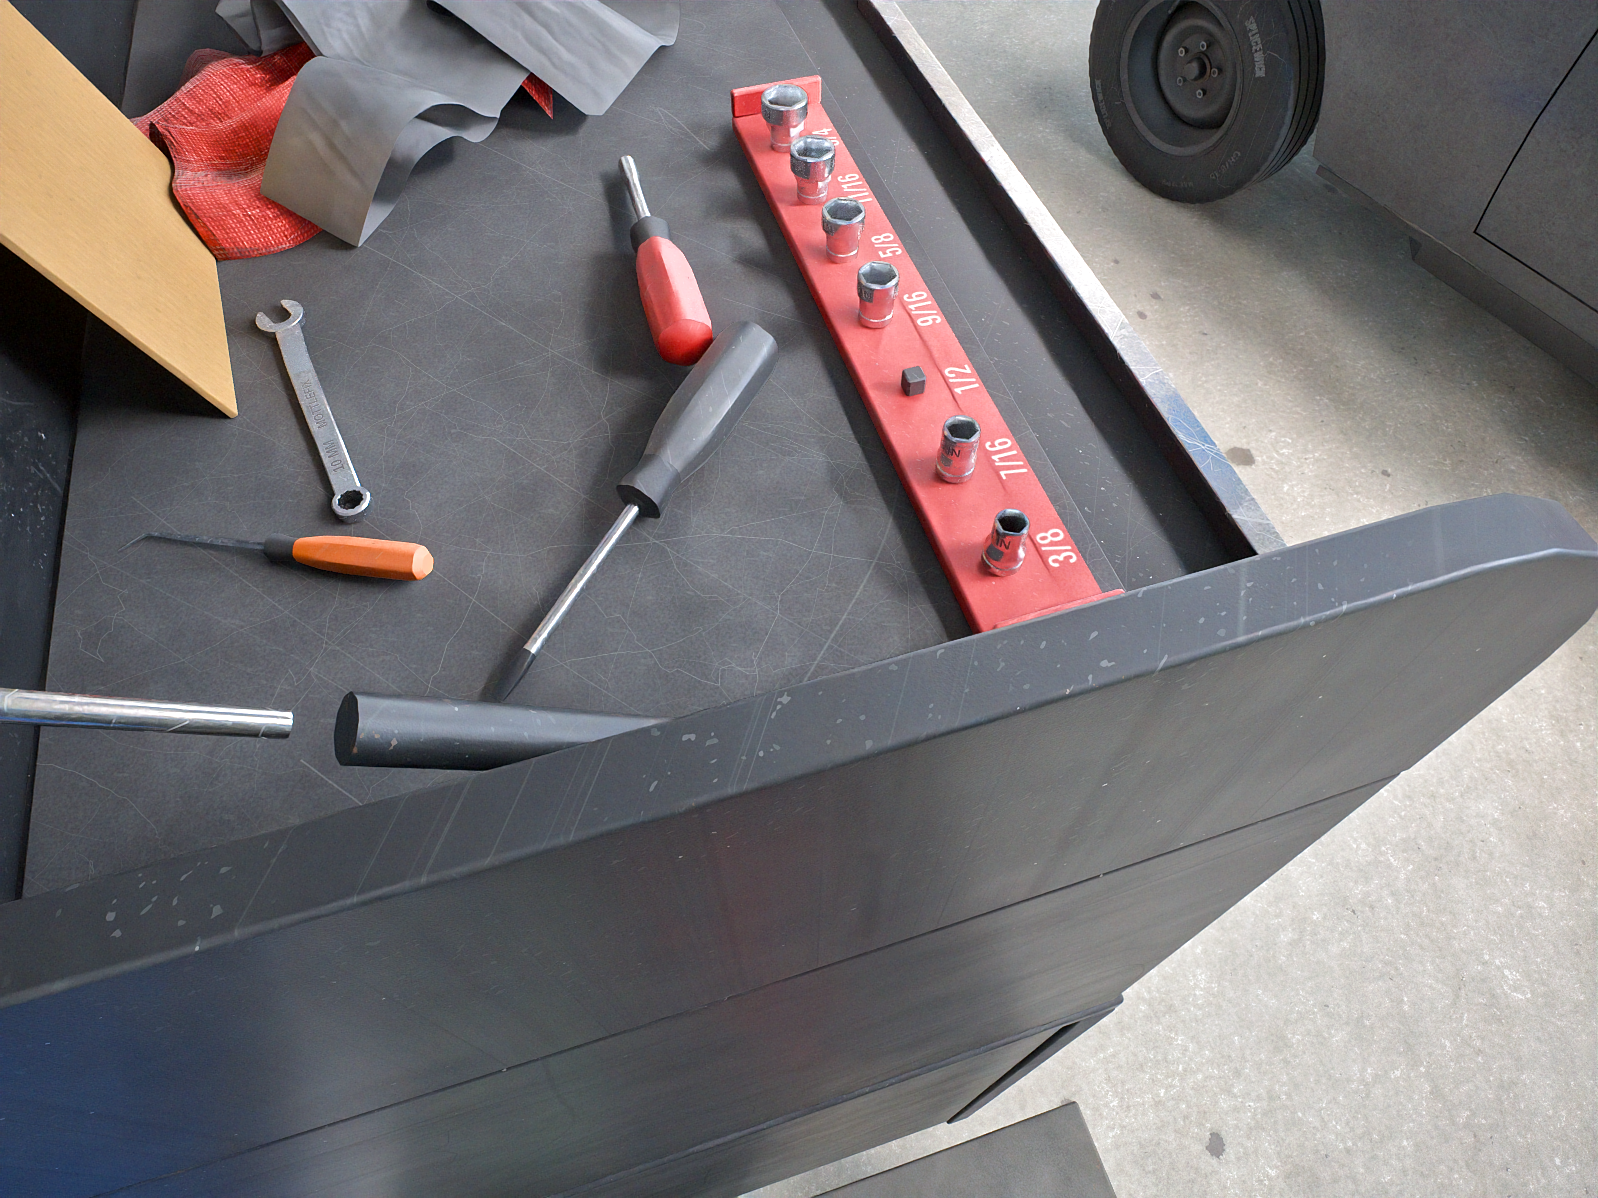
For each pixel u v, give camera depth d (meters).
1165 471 0.459
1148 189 2.906
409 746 0.199
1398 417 2.408
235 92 0.570
